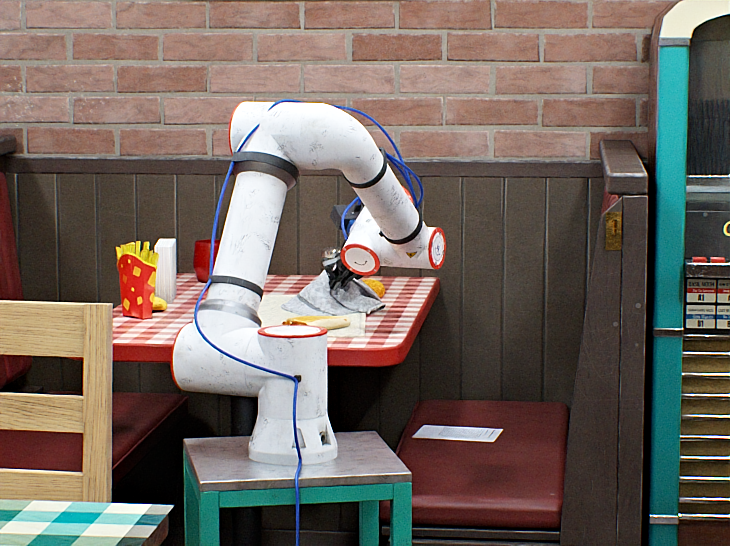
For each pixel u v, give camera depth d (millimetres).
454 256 4363
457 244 4359
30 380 4523
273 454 3020
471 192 4339
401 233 3416
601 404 3374
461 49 4297
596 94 4279
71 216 4457
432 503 3464
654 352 3842
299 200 4389
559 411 4225
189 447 3144
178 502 4522
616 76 4266
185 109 4390
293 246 4404
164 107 4397
